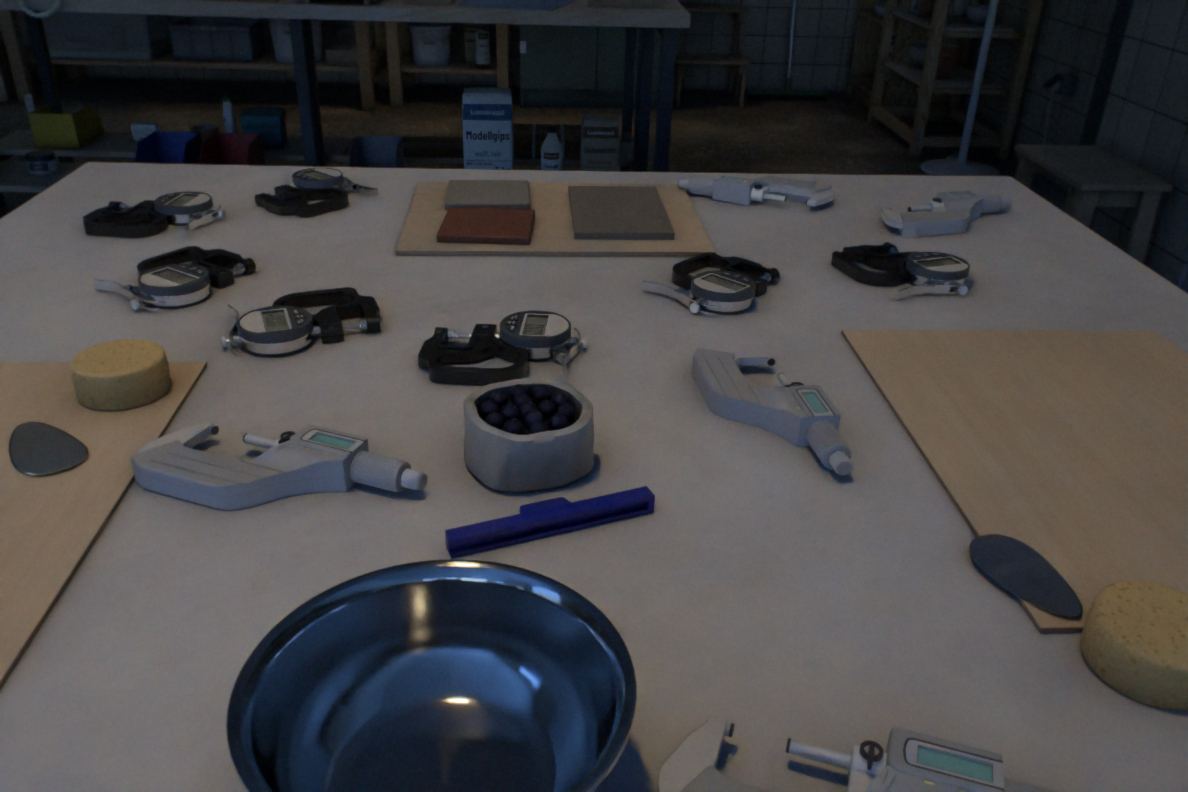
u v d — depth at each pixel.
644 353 0.860
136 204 1.139
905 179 1.373
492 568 0.493
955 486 0.678
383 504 0.648
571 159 3.664
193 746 0.469
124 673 0.510
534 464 0.653
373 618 0.488
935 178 1.381
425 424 0.742
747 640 0.543
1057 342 0.893
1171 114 2.558
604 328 0.905
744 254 1.089
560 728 0.473
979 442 0.732
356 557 0.598
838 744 0.480
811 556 0.611
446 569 0.495
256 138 3.330
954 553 0.618
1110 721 0.499
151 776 0.454
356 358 0.837
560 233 1.117
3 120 4.757
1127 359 0.865
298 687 0.458
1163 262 2.584
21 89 5.065
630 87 4.074
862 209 1.246
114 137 3.753
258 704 0.425
